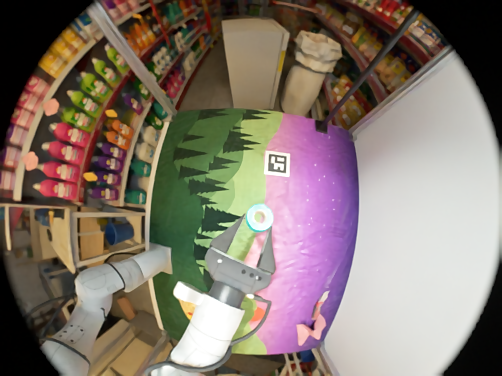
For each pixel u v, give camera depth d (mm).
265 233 424
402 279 175
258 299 178
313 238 424
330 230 426
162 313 397
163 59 626
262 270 213
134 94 733
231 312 135
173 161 436
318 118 1095
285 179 435
